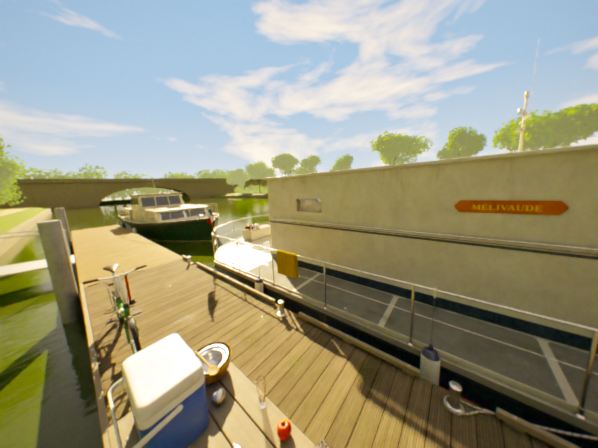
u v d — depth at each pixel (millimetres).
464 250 2576
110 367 2152
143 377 863
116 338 2584
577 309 2051
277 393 1787
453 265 2676
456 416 1545
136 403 759
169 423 805
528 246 2206
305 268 4457
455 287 2699
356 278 3660
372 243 3363
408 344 2246
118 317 2502
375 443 1411
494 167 2285
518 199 2202
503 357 2024
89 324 2776
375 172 3156
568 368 1877
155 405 762
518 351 2084
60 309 3599
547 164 2035
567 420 1535
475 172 2396
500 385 1765
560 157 1976
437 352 2082
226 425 953
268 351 2251
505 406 1765
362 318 2715
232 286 3806
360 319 2624
